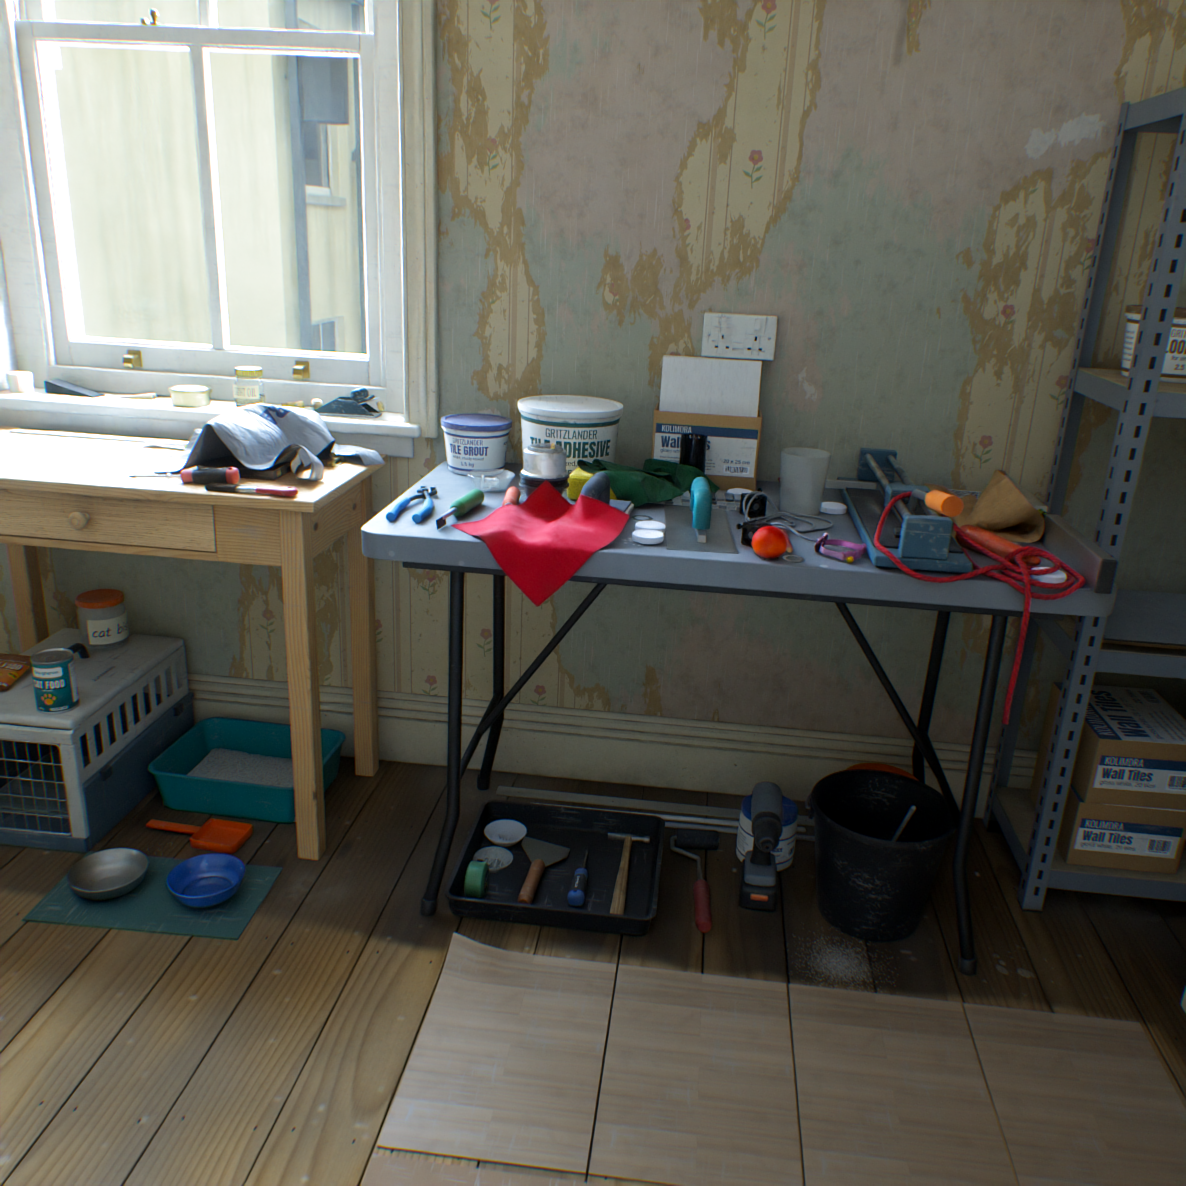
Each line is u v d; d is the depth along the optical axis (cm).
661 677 239.7
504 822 225.8
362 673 237.1
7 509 195.7
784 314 211.0
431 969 183.2
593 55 199.7
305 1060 162.2
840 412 216.0
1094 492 215.4
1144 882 202.6
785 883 212.8
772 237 206.5
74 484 189.4
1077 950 196.4
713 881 212.2
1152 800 200.0
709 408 210.9
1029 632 223.2
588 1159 147.6
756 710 239.7
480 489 199.9
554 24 198.7
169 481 193.9
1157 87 190.8
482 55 201.8
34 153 230.0
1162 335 170.2
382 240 225.6
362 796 237.2
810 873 216.5
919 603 168.1
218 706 252.9
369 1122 151.4
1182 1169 149.6
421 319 217.6
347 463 215.6
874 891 190.7
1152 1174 148.5
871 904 192.2
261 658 249.8
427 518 178.4
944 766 236.5
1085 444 212.5
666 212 207.2
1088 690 191.1
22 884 200.6
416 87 203.6
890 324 209.3
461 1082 158.9
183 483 193.0
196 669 252.8
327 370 238.3
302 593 193.5
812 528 183.3
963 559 162.4
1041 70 192.0
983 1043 171.7
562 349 218.2
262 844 218.0
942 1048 170.2
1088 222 199.3
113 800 218.9
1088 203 198.2
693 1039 169.6
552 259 212.6
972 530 173.6
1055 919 205.3
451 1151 146.9
